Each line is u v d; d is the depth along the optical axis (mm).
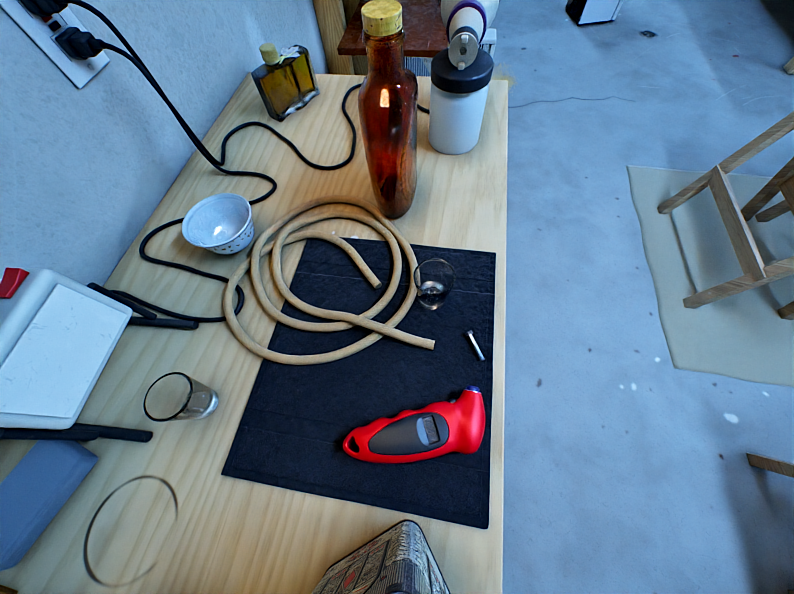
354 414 345
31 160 359
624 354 1248
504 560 975
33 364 271
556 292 1391
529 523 1014
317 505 312
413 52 900
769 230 1477
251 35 698
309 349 383
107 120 432
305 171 538
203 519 311
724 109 1892
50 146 375
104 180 438
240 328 395
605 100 1995
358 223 477
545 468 1083
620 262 1443
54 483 314
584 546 980
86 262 428
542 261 1469
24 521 300
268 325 406
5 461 347
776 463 977
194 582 289
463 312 394
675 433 1110
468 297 403
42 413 280
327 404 352
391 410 345
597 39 2334
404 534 253
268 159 557
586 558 966
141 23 461
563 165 1750
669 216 1546
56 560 303
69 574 297
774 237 1457
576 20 2441
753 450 1073
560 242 1513
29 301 269
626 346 1262
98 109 420
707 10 2438
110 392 377
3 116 333
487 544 290
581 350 1265
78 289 305
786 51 2130
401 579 168
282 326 400
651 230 1513
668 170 1687
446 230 462
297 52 562
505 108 587
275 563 292
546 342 1288
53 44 362
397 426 309
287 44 842
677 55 2180
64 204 396
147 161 496
